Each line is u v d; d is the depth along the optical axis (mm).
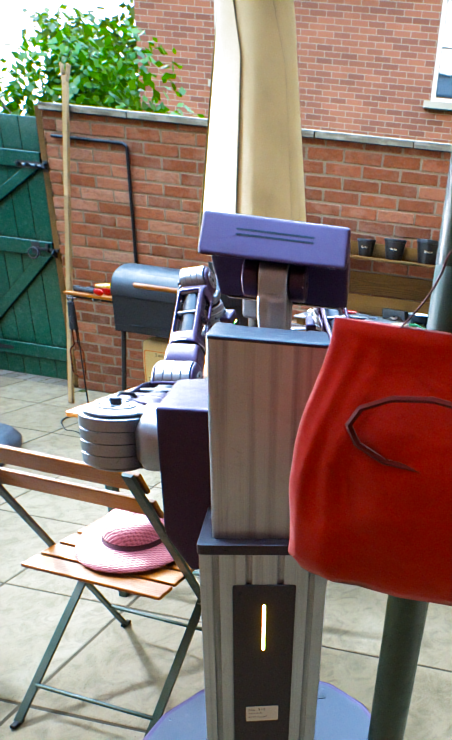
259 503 685
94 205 3546
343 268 723
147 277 2985
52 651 1476
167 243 3573
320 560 542
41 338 4035
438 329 489
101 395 4040
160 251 3602
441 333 474
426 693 1688
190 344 1157
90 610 1863
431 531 503
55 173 3499
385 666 668
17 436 2976
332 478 508
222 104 1449
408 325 3249
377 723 711
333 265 721
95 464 805
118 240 3619
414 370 479
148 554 1378
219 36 1412
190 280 1240
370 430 488
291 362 612
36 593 1913
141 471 2918
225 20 1387
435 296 484
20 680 1558
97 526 1476
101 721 1466
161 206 3483
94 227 3605
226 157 1486
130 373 4014
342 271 782
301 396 631
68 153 3355
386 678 674
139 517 1409
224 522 689
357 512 513
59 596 1912
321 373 497
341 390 490
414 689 1697
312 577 737
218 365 600
